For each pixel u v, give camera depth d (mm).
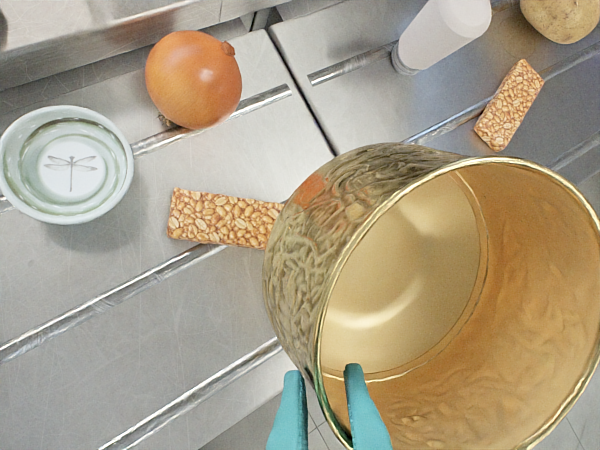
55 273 321
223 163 376
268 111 398
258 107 395
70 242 328
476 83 483
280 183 390
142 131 359
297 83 417
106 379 320
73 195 325
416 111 451
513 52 510
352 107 427
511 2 520
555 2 471
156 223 350
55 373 310
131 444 316
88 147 334
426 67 425
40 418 303
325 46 429
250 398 350
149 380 329
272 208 366
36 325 312
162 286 343
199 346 344
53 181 322
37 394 305
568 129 517
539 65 520
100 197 329
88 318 322
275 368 360
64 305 320
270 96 398
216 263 360
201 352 344
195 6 343
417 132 446
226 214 353
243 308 360
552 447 1425
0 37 289
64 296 321
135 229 344
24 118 309
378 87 441
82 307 321
